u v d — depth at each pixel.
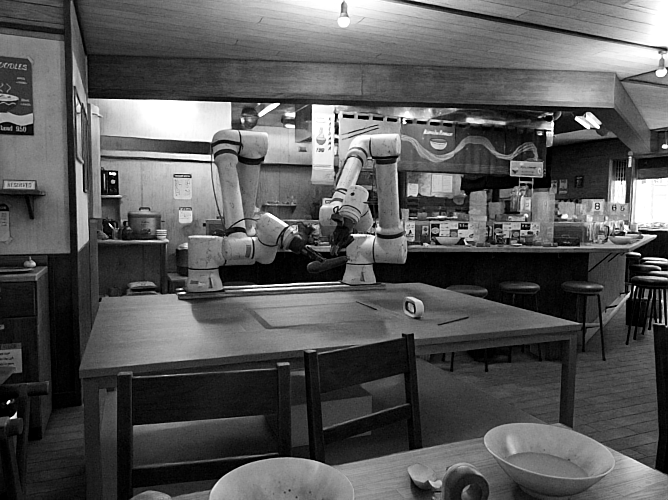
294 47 4.153
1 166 2.848
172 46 4.153
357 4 3.276
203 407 1.218
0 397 1.181
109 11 3.430
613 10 3.334
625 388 3.477
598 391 3.413
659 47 4.060
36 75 2.879
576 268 4.575
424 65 4.623
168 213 6.112
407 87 4.629
